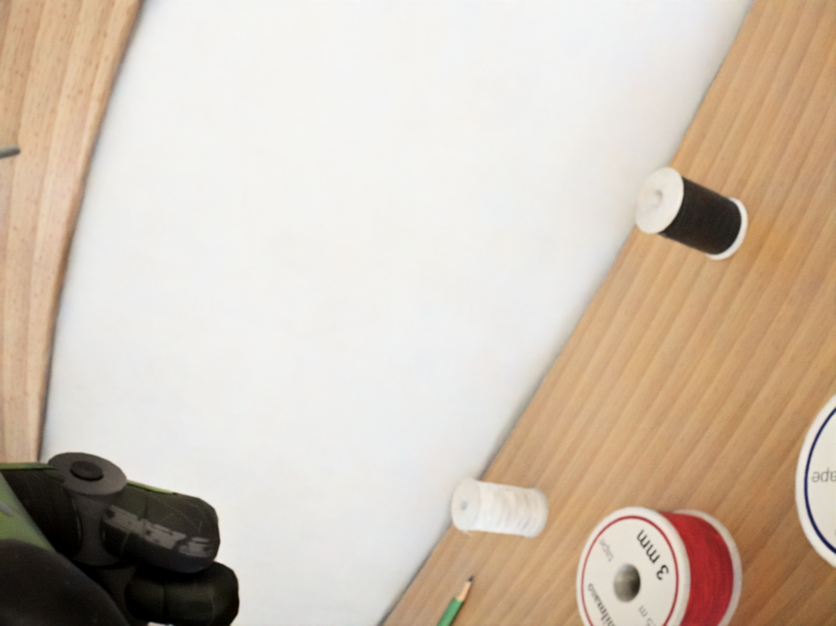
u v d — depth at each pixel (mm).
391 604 417
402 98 308
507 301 360
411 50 303
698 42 349
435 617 355
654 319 313
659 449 274
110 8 234
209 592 86
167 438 319
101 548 75
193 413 320
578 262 367
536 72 326
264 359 325
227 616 86
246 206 299
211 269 301
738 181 300
